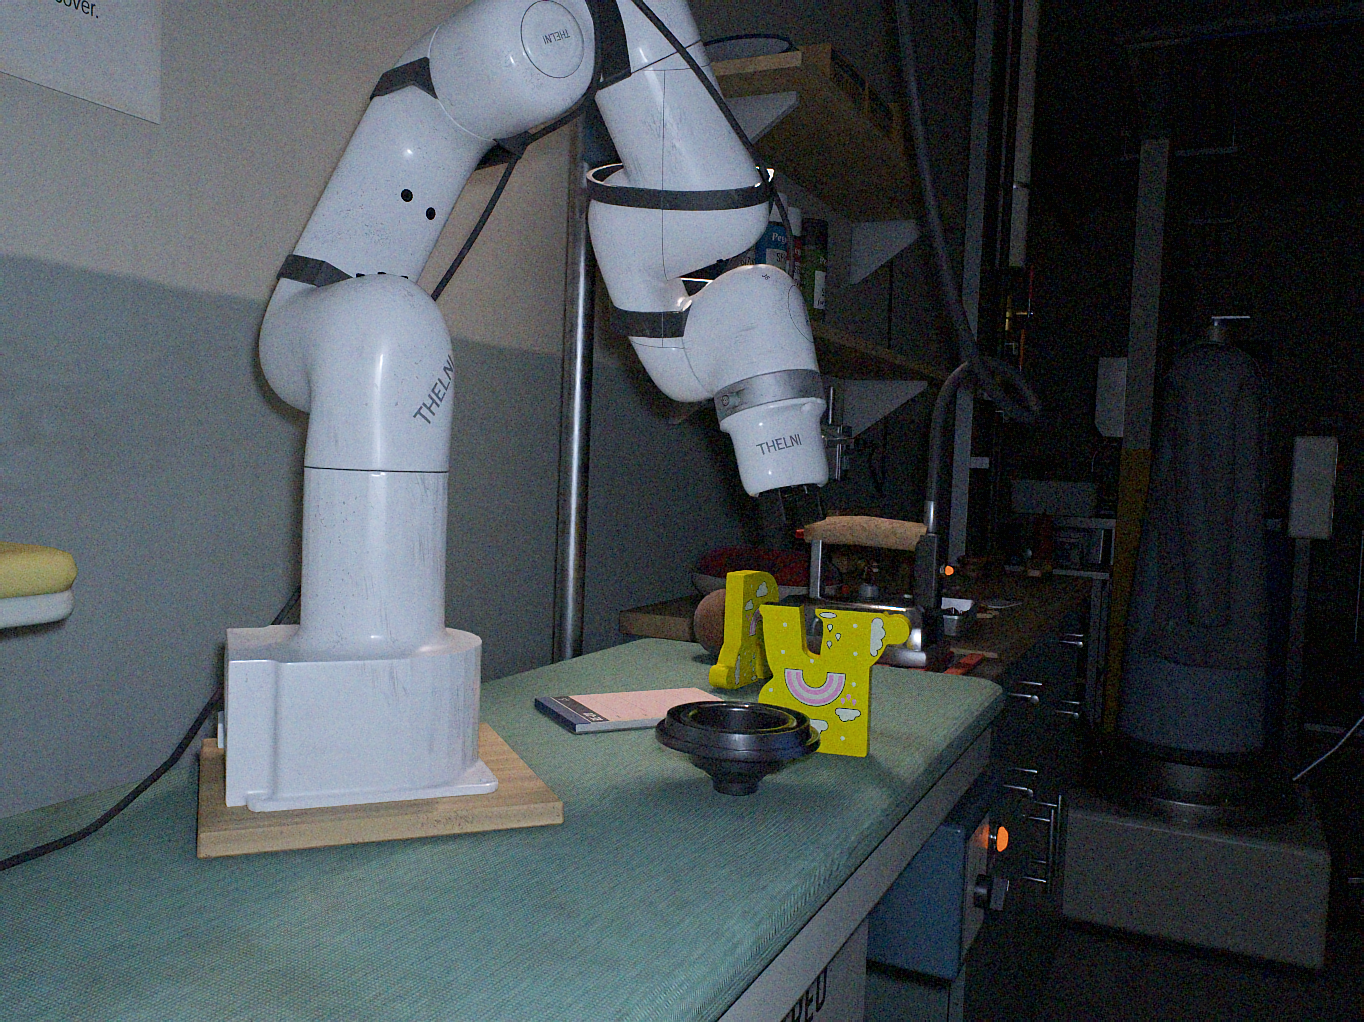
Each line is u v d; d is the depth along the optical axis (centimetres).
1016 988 179.5
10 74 74.2
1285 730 296.3
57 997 39.3
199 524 90.5
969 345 116.2
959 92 323.6
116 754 84.8
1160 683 264.2
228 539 93.2
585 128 114.1
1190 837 251.4
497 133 69.5
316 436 59.9
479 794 60.0
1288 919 243.2
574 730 78.8
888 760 75.1
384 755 58.2
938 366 320.2
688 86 69.8
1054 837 177.5
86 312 80.4
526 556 133.9
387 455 59.5
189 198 87.8
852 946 87.1
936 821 84.1
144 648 86.5
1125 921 258.0
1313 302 826.4
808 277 180.3
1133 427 434.7
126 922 45.5
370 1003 39.7
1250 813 254.4
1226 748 259.1
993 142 713.3
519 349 130.0
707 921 47.9
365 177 71.4
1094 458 573.0
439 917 47.2
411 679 58.7
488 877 51.8
